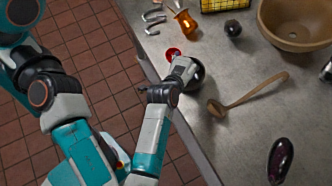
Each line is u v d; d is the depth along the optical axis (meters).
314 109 1.035
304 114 1.030
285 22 1.202
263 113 1.043
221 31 1.226
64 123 0.735
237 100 1.067
